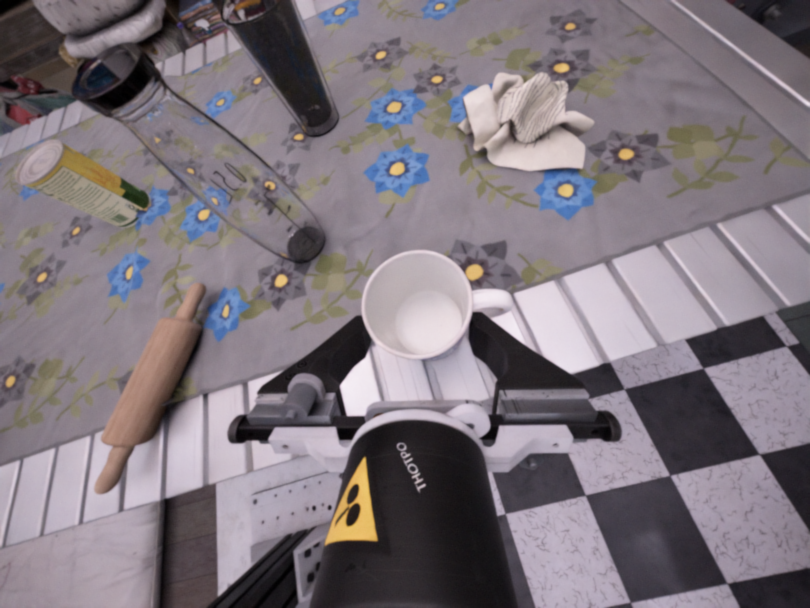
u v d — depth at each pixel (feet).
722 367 2.599
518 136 1.023
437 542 0.197
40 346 1.219
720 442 2.426
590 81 1.099
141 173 1.496
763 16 1.202
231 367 0.992
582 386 0.390
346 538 0.214
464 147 1.115
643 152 0.953
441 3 1.465
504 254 0.931
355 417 0.394
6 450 1.071
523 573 2.400
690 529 2.284
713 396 2.541
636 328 0.783
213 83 1.652
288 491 1.516
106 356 1.126
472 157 1.091
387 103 1.291
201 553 2.947
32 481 1.006
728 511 2.275
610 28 1.171
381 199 1.112
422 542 0.196
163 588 2.908
